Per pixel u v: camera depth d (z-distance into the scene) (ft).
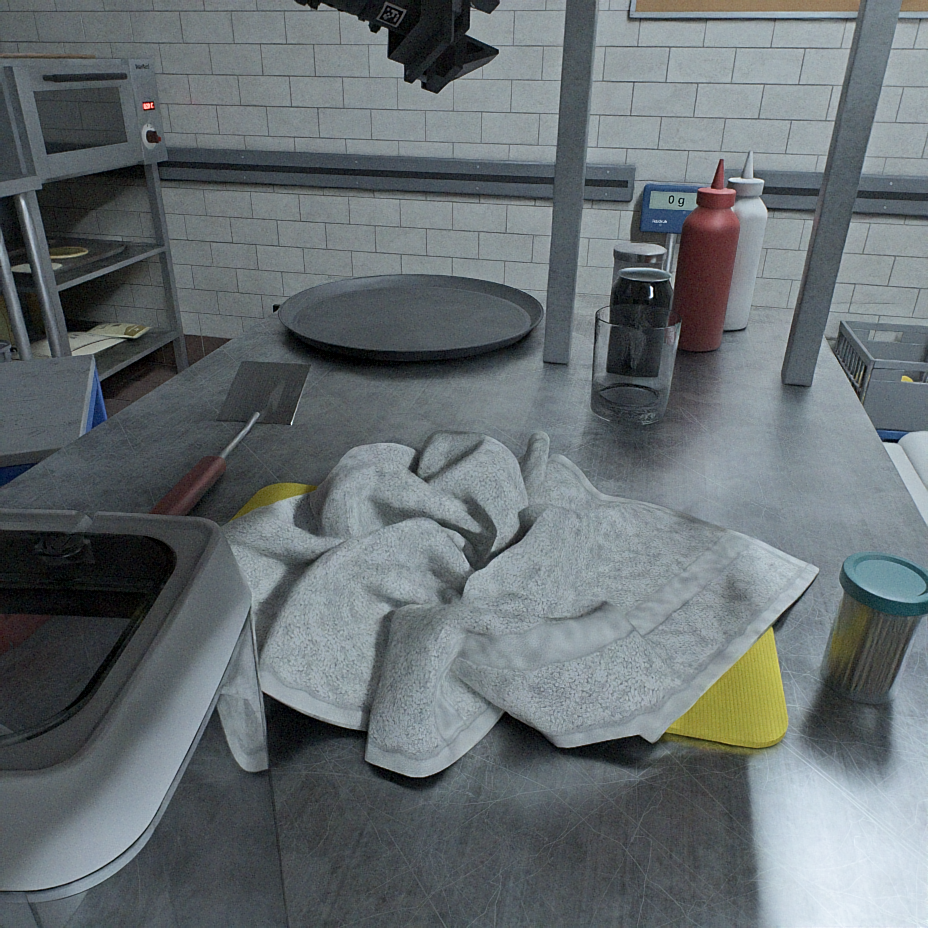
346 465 1.905
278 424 2.520
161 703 0.556
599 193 8.821
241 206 9.982
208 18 9.051
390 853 1.171
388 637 1.541
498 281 9.622
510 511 1.613
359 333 3.293
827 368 3.023
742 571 1.773
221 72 9.290
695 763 1.326
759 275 8.874
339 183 9.475
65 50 9.620
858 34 2.359
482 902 1.105
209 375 2.896
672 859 1.167
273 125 9.424
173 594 0.632
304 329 3.333
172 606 0.613
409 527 1.538
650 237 8.972
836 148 2.497
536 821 1.223
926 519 2.795
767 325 3.502
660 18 7.998
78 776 0.476
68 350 8.589
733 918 1.088
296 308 3.571
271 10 8.853
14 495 2.103
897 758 1.340
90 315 11.270
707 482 2.203
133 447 2.364
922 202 8.111
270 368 2.695
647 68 8.224
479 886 1.126
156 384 10.666
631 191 8.738
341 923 1.077
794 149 8.236
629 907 1.101
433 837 1.196
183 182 10.023
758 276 8.882
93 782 0.483
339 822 1.218
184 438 2.422
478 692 1.431
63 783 0.471
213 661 0.635
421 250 9.680
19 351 7.756
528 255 9.394
